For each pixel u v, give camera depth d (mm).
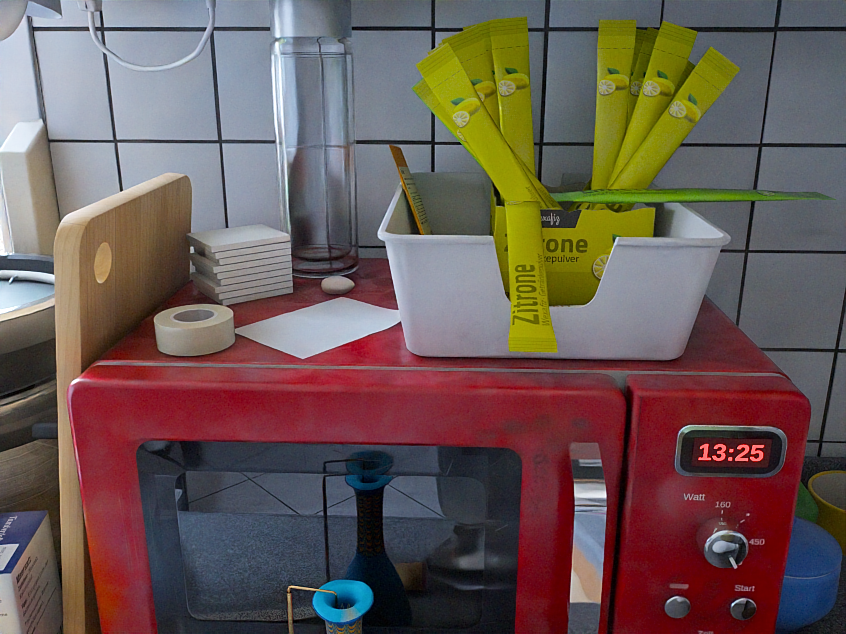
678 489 493
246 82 748
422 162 764
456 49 590
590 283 601
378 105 749
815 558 622
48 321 612
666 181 760
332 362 512
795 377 817
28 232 759
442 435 487
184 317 549
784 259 779
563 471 492
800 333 802
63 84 755
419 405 482
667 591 516
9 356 592
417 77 739
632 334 504
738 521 498
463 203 726
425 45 730
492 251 482
